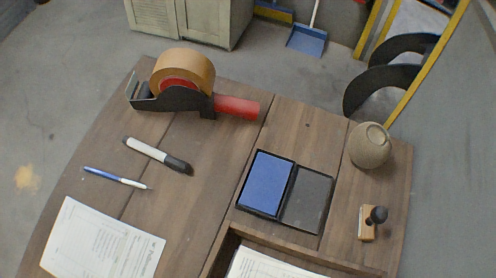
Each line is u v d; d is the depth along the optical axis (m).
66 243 0.416
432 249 0.345
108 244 0.425
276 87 1.747
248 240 0.442
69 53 1.862
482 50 0.324
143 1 1.694
